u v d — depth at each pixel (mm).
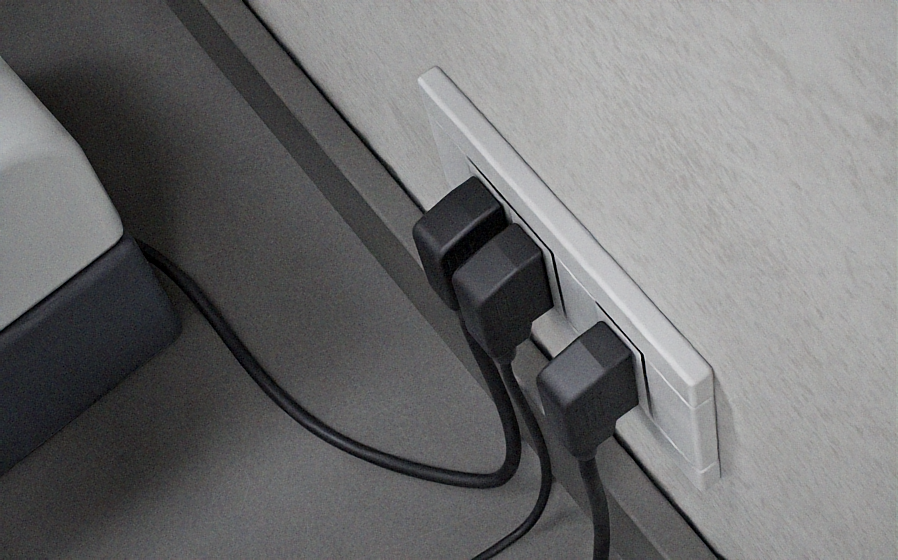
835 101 365
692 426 572
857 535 525
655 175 488
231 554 782
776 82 384
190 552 785
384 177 774
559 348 712
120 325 792
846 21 340
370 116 756
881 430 456
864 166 371
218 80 897
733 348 520
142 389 825
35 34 926
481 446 789
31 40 925
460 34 568
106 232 745
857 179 378
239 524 788
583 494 743
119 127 893
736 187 441
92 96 903
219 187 868
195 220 862
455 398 801
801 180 404
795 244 430
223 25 823
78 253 743
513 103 563
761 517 604
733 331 511
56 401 798
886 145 357
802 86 374
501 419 723
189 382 823
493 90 574
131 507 799
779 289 458
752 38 381
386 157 778
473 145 597
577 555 760
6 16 934
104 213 738
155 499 799
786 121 392
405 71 658
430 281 639
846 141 372
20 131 688
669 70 433
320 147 787
